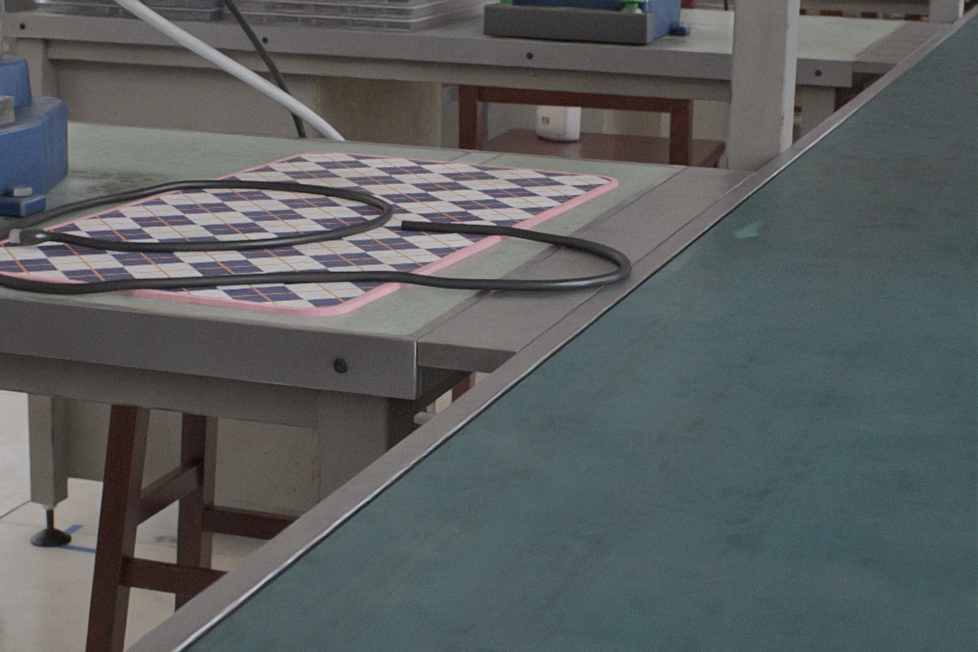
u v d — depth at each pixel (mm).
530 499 770
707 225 1320
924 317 1082
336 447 1046
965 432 872
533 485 787
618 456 826
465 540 724
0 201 1293
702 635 643
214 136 1653
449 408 886
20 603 2647
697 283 1151
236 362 1037
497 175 1476
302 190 1383
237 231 1248
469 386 3560
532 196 1394
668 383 939
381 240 1231
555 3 2507
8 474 3170
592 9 2475
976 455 839
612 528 740
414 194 1390
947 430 874
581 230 1292
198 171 1483
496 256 1211
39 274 1116
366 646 627
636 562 706
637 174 1518
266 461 2768
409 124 2967
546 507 761
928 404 914
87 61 2721
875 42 2577
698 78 2430
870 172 1555
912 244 1279
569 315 1062
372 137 2831
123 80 2710
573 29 2473
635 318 1064
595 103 3404
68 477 2876
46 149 1364
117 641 2262
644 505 766
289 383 1030
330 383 1022
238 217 1293
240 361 1036
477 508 758
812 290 1141
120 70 2709
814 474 809
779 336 1033
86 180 1435
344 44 2538
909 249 1263
